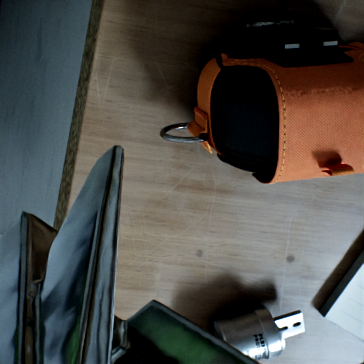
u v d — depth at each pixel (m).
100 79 0.401
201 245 0.445
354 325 0.479
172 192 0.430
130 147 0.416
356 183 0.458
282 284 0.466
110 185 0.104
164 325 0.119
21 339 0.090
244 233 0.449
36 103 0.691
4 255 0.110
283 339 0.444
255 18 0.412
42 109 0.652
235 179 0.437
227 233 0.447
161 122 0.416
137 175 0.422
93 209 0.101
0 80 1.055
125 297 0.443
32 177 0.661
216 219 0.442
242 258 0.454
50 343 0.087
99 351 0.083
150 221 0.432
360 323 0.479
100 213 0.099
